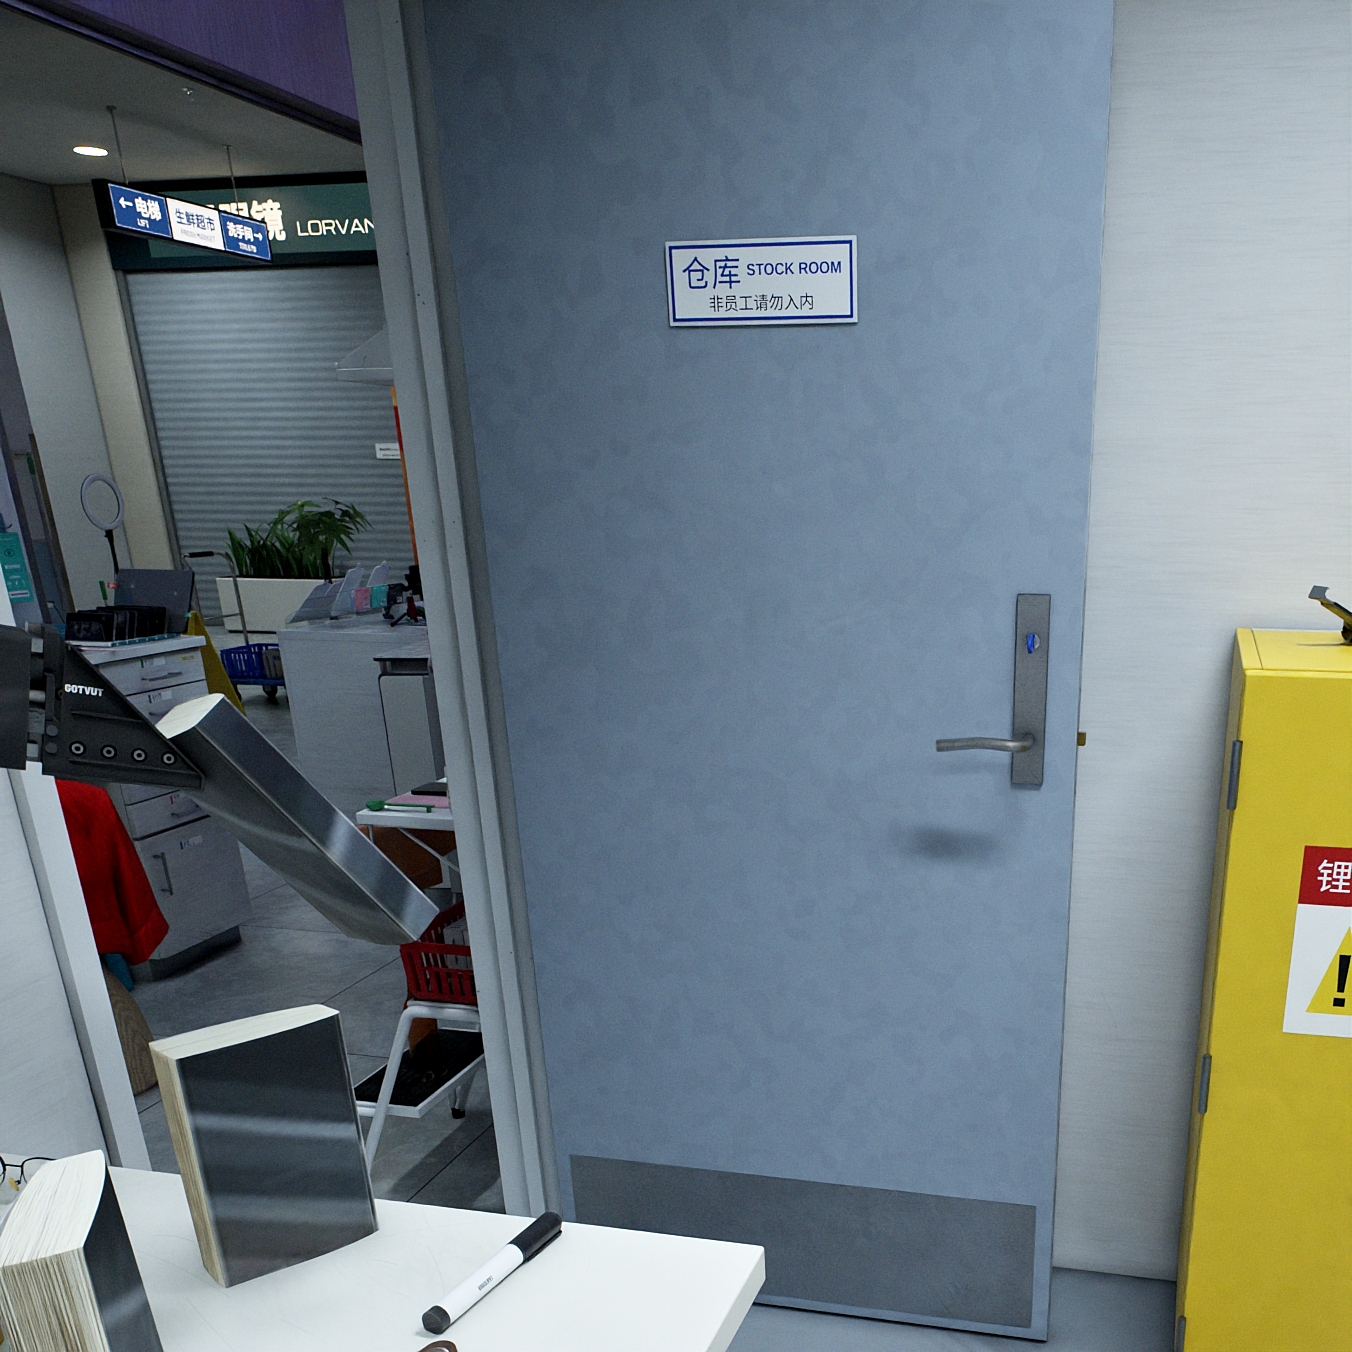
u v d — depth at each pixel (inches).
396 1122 112.45
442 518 73.93
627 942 79.44
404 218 68.34
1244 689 58.42
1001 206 60.78
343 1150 36.85
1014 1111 78.15
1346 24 62.76
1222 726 76.07
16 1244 25.15
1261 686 58.17
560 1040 83.11
